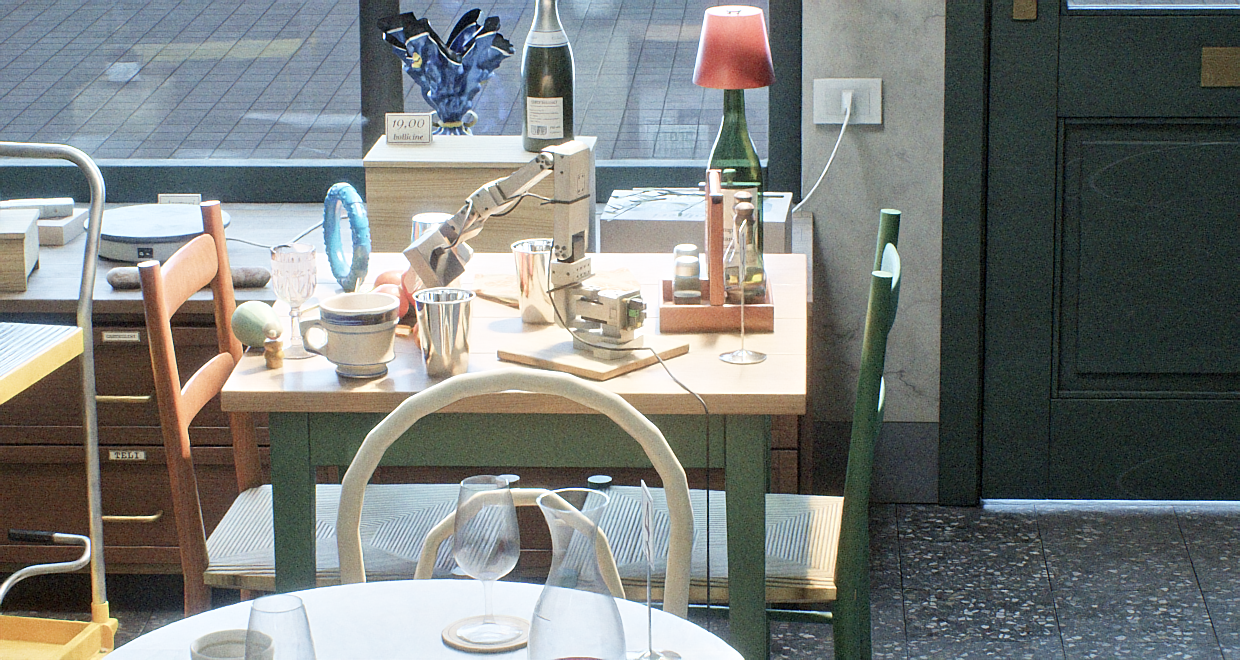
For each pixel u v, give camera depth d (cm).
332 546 449.2
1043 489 607.2
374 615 332.7
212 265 461.7
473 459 417.9
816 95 589.5
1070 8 584.2
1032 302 598.1
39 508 552.3
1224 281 595.5
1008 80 587.7
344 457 418.9
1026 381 602.0
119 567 555.8
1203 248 594.2
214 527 551.3
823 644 539.5
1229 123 587.8
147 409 546.5
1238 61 584.0
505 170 536.0
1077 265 597.1
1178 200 592.1
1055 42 585.4
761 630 421.5
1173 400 601.4
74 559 553.8
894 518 601.4
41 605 562.1
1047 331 599.3
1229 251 594.0
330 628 329.5
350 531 377.4
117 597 561.5
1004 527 595.7
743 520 417.8
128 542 552.9
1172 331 598.5
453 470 546.1
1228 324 597.5
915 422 605.5
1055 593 561.6
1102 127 590.2
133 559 553.1
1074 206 594.3
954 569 574.1
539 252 437.2
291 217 595.8
